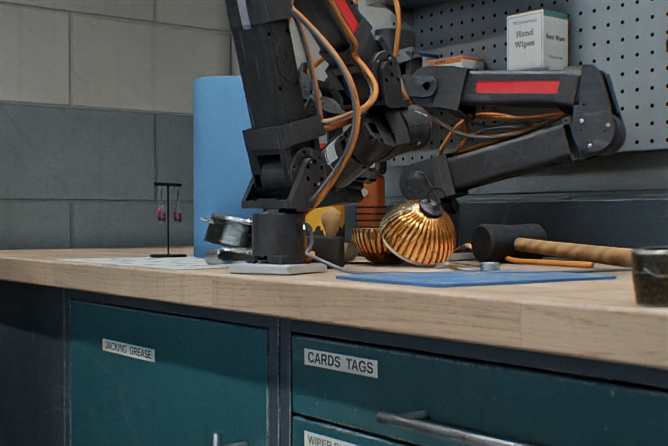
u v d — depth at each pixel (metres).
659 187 1.464
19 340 1.730
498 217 1.687
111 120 2.195
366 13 1.986
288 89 1.133
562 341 0.747
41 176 2.100
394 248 1.270
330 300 0.970
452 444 0.897
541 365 0.815
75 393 1.546
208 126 1.545
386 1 1.778
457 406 0.891
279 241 1.129
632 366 0.746
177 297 1.208
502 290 0.872
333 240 1.257
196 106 1.565
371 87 1.188
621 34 1.482
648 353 0.689
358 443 1.002
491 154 1.433
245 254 1.303
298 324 1.081
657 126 1.436
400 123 1.286
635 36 1.463
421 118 1.317
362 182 1.393
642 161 1.487
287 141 1.128
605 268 1.245
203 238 1.554
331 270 1.211
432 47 1.801
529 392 0.825
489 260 1.379
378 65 1.252
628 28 1.473
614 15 1.492
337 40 1.217
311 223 1.611
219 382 1.210
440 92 1.462
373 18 1.969
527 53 1.527
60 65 2.123
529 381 0.825
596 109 1.350
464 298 0.828
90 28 2.163
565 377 0.798
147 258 1.566
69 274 1.460
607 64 1.503
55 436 1.610
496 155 1.429
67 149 2.134
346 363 1.015
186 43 2.306
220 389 1.209
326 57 1.244
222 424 1.206
